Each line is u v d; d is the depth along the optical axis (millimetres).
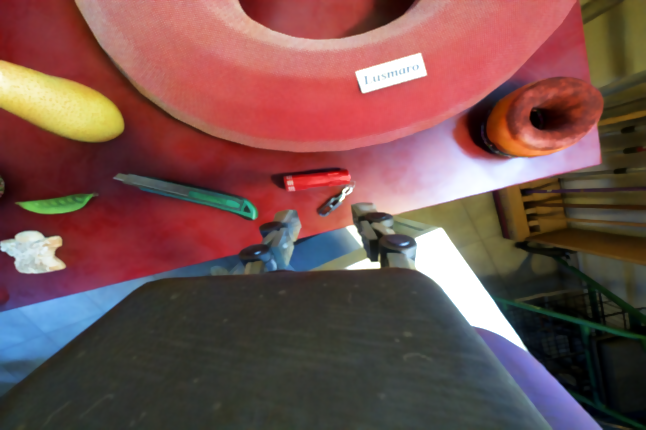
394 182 221
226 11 138
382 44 136
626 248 759
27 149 214
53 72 199
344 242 870
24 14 189
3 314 1228
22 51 195
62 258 240
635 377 613
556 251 956
